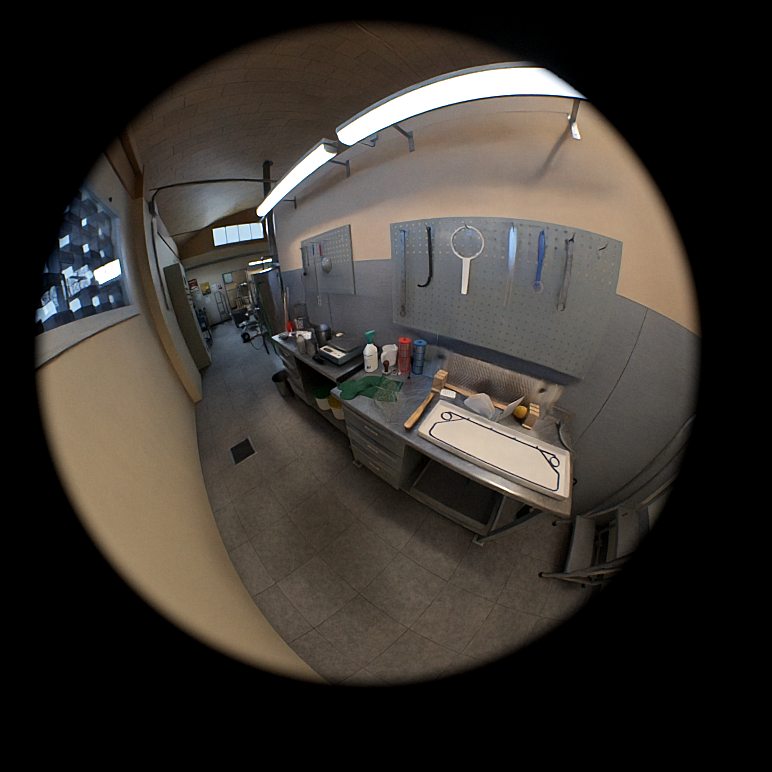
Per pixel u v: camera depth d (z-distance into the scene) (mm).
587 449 489
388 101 276
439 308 914
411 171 659
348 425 1072
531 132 212
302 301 1948
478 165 457
